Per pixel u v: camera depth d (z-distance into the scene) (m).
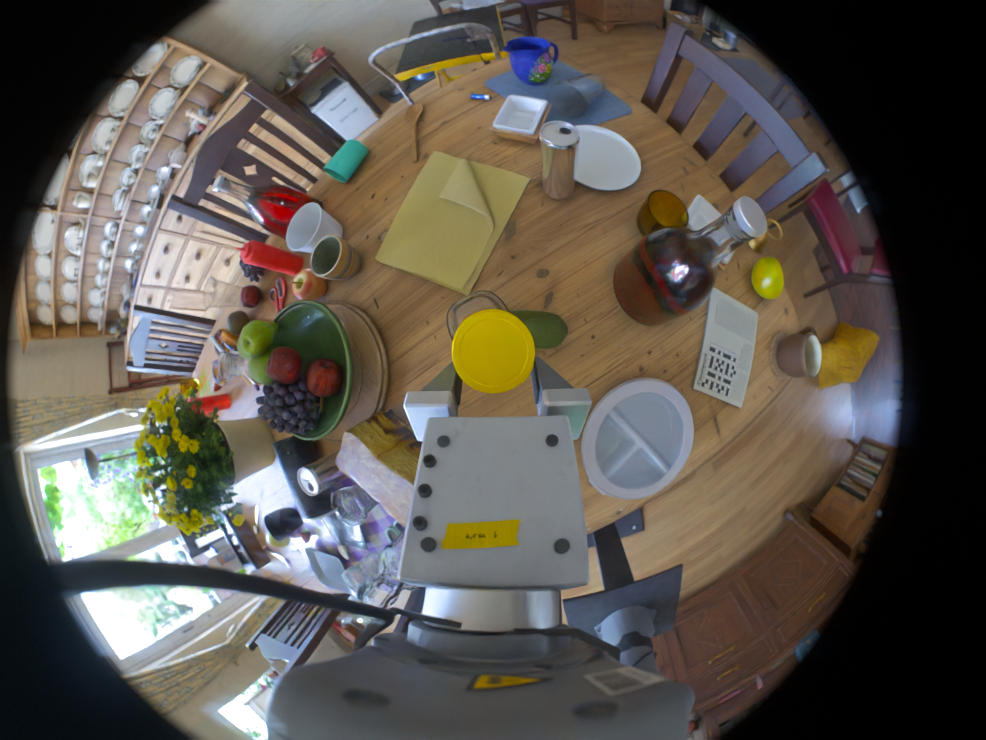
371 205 0.519
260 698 1.850
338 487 0.597
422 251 0.480
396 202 0.500
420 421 0.153
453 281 0.459
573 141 0.253
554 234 0.415
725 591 0.659
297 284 0.517
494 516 0.098
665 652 0.608
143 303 1.153
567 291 0.418
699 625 0.610
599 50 0.762
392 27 0.738
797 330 0.246
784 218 0.487
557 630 0.055
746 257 0.287
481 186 0.442
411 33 0.561
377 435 0.421
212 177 0.393
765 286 0.245
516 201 0.426
